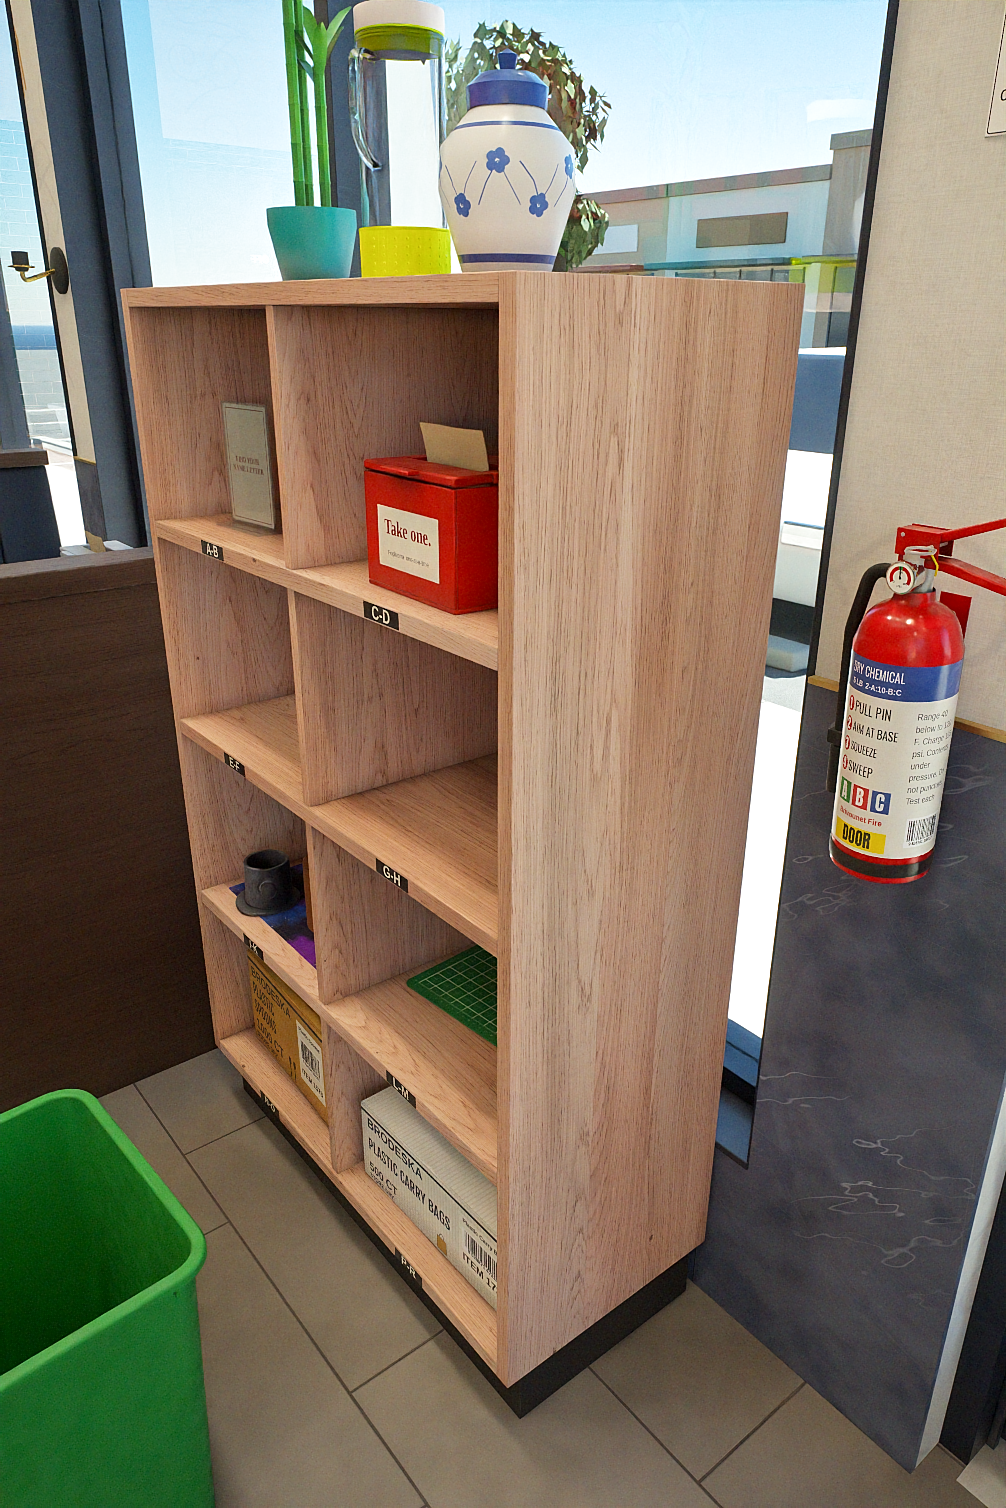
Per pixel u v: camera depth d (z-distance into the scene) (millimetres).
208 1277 1730
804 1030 1399
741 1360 1599
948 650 1021
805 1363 1558
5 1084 1986
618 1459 1458
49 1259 1458
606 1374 1576
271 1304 1683
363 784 1532
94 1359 1107
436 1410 1522
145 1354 1156
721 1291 1675
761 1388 1557
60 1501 1140
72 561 1816
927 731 1049
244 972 2059
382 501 1218
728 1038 1762
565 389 961
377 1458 1457
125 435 3069
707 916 1377
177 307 1570
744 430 1131
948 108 989
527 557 995
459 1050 1520
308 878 1763
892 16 1001
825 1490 1422
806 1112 1432
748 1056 1719
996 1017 1168
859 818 1109
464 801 1506
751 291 1073
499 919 1156
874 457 1134
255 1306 1680
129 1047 2132
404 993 1647
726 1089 1698
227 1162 1966
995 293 996
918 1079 1272
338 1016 1592
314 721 1445
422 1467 1446
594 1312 1509
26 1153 1392
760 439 1152
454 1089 1442
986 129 966
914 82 1008
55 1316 1489
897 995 1266
